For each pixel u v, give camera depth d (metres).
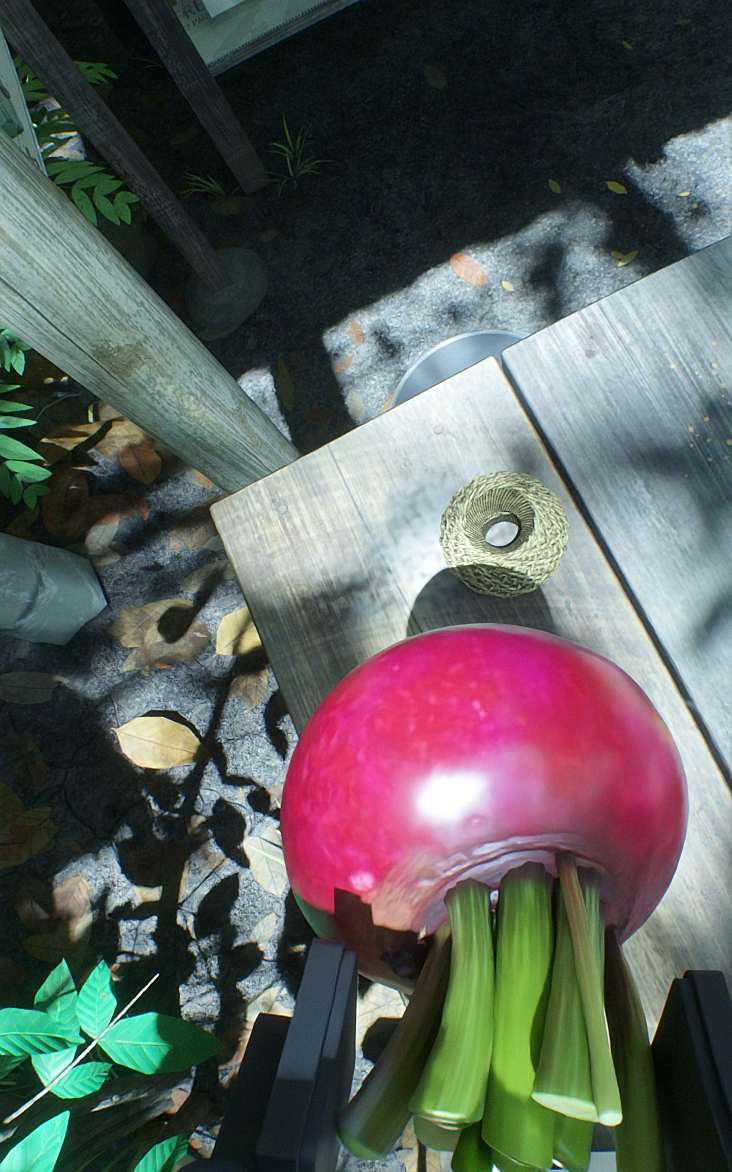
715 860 0.383
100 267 0.436
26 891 1.116
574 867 0.124
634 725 0.138
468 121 1.465
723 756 0.394
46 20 1.842
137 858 1.161
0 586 1.076
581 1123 0.097
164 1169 0.631
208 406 0.582
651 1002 0.376
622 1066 0.115
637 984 0.380
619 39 1.418
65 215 0.402
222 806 1.209
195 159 1.624
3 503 1.317
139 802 1.191
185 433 0.590
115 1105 0.942
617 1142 0.104
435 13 1.547
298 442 1.421
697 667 0.405
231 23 1.327
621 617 0.419
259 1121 0.096
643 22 1.412
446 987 0.122
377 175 1.492
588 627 0.423
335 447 0.484
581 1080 0.086
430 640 0.148
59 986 0.715
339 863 0.135
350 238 1.478
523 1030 0.100
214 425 0.602
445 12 1.541
